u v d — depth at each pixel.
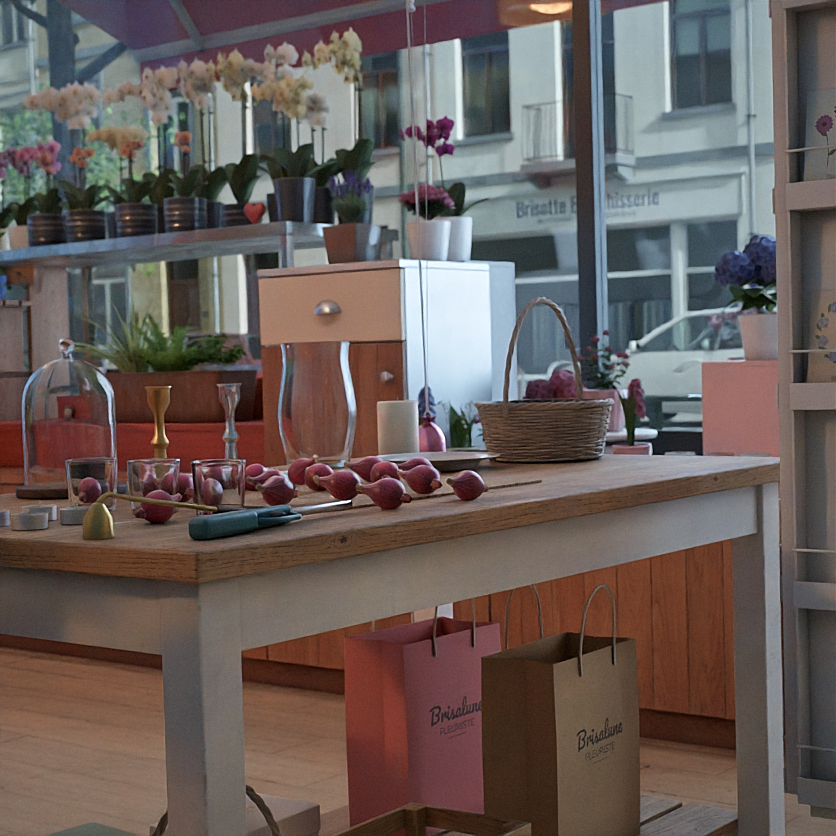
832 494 2.040
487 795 2.295
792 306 2.029
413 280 4.535
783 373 2.073
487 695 2.288
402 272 4.498
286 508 1.666
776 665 2.466
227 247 5.496
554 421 2.489
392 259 4.876
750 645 2.453
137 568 1.501
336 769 3.724
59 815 3.405
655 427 5.551
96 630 1.603
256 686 4.707
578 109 5.194
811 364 2.033
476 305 4.775
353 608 1.687
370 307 4.562
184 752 1.518
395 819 2.231
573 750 2.258
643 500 2.085
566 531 2.013
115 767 3.801
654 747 3.846
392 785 2.447
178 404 5.287
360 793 2.481
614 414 4.605
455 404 4.693
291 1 8.017
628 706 2.390
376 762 2.468
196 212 5.360
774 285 4.376
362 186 4.863
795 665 2.083
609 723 2.342
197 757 1.507
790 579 2.081
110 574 1.526
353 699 2.478
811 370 2.032
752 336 4.402
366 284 4.567
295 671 4.659
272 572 1.589
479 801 2.546
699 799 3.389
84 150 5.686
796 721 2.085
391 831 2.223
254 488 2.066
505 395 2.498
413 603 1.767
